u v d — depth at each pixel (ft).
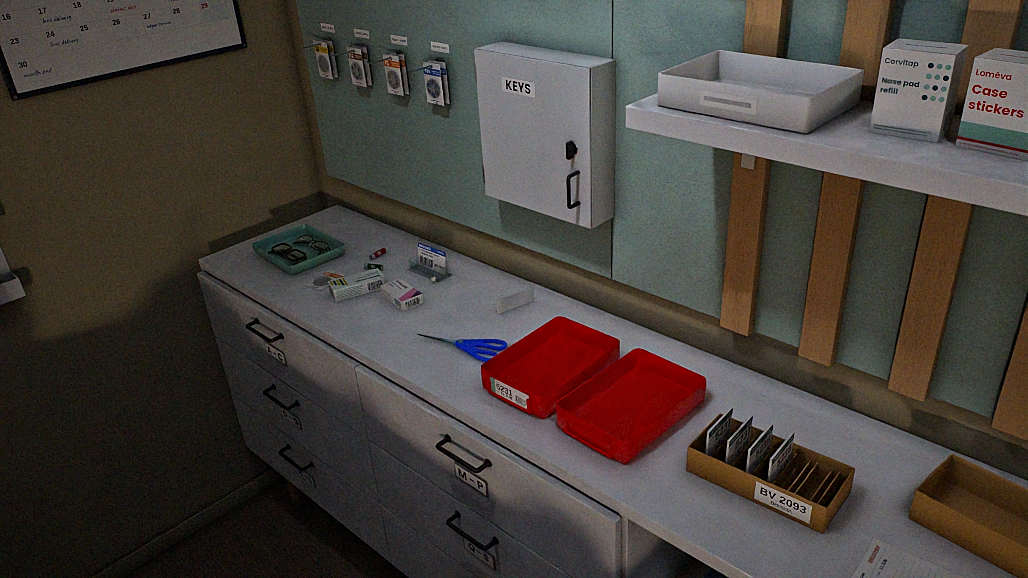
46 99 6.084
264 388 7.039
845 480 4.064
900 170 3.205
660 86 3.914
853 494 4.209
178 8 6.550
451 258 6.832
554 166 5.270
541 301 6.123
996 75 3.083
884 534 3.964
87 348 6.897
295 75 7.555
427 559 6.095
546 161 5.302
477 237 6.678
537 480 4.612
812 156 3.438
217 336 7.340
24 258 6.311
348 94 7.017
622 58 4.877
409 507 5.949
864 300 4.406
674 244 5.171
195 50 6.756
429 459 5.427
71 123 6.263
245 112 7.300
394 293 6.174
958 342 4.135
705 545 3.963
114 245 6.798
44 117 6.111
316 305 6.251
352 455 6.293
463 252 6.895
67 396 6.896
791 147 3.489
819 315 4.548
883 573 3.758
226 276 6.779
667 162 4.952
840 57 3.898
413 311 6.093
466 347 5.558
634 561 4.504
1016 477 4.253
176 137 6.905
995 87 3.101
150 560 7.965
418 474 5.634
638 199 5.229
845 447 4.526
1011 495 3.989
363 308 6.172
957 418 4.382
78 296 6.707
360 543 8.017
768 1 4.033
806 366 4.929
